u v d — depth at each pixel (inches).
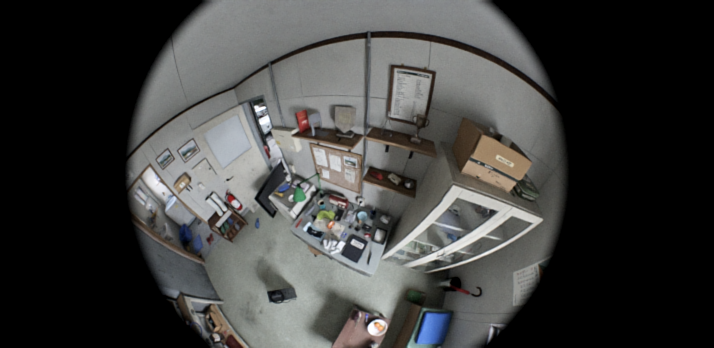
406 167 34.54
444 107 19.85
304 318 33.83
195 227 60.41
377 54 19.25
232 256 53.39
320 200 57.78
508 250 14.73
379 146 34.69
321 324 32.11
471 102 15.62
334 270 56.82
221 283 35.53
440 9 4.12
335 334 27.85
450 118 20.45
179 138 27.01
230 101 50.64
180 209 50.27
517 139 11.43
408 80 20.09
